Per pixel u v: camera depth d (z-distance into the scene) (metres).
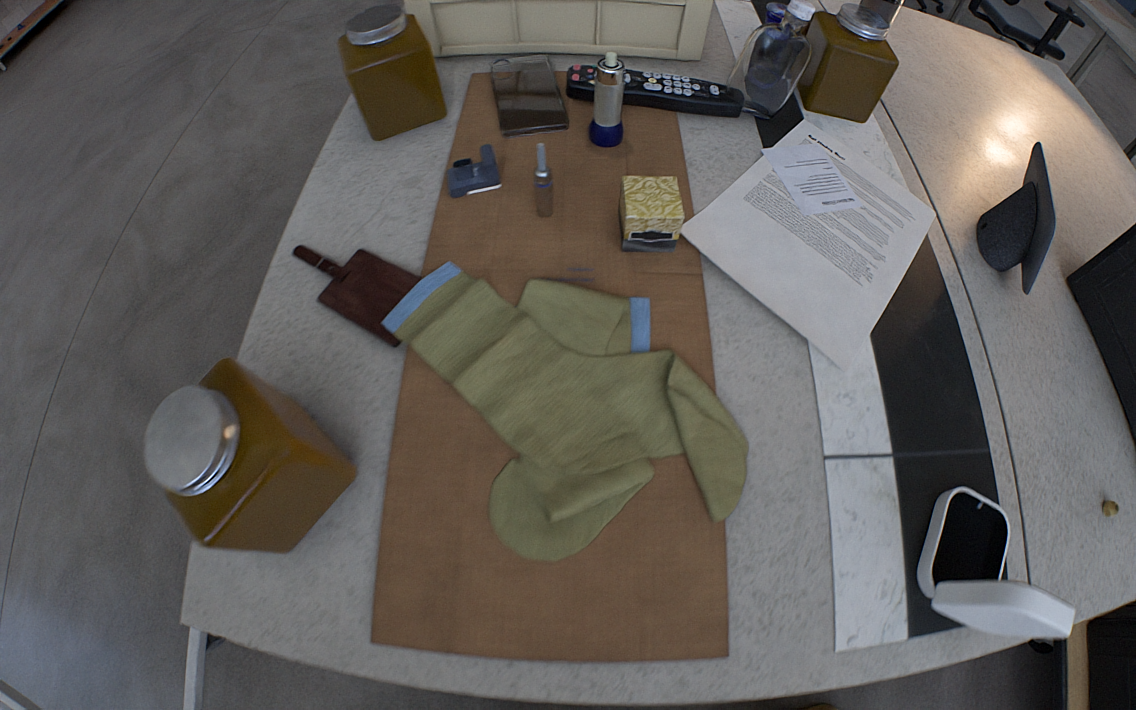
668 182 0.414
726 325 0.414
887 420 0.371
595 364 0.385
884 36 0.443
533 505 0.342
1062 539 0.311
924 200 0.490
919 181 0.504
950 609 0.261
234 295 1.311
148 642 0.855
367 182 0.494
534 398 0.376
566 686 0.291
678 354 0.397
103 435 1.100
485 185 0.471
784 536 0.334
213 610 0.301
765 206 0.473
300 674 0.867
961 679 0.819
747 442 0.368
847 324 0.412
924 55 0.658
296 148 1.599
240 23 2.185
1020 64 0.703
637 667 0.296
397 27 0.429
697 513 0.341
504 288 0.426
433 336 0.390
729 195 0.481
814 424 0.373
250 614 0.303
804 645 0.297
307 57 1.905
